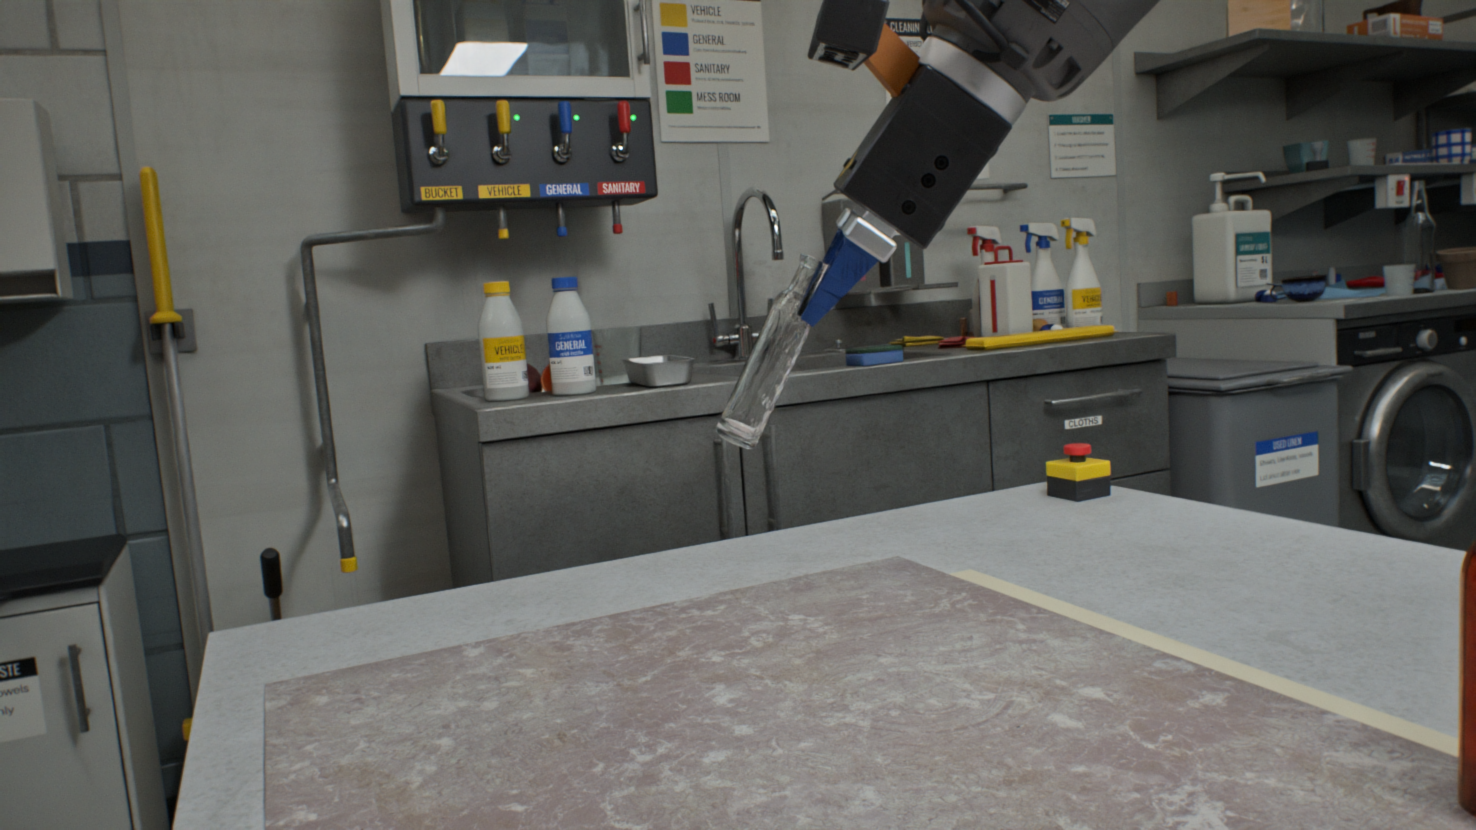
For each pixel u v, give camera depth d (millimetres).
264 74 1976
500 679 974
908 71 540
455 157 1814
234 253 1976
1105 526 1392
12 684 1578
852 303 2543
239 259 1980
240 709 949
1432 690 803
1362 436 2455
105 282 1899
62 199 1862
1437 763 684
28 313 1853
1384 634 928
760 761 765
